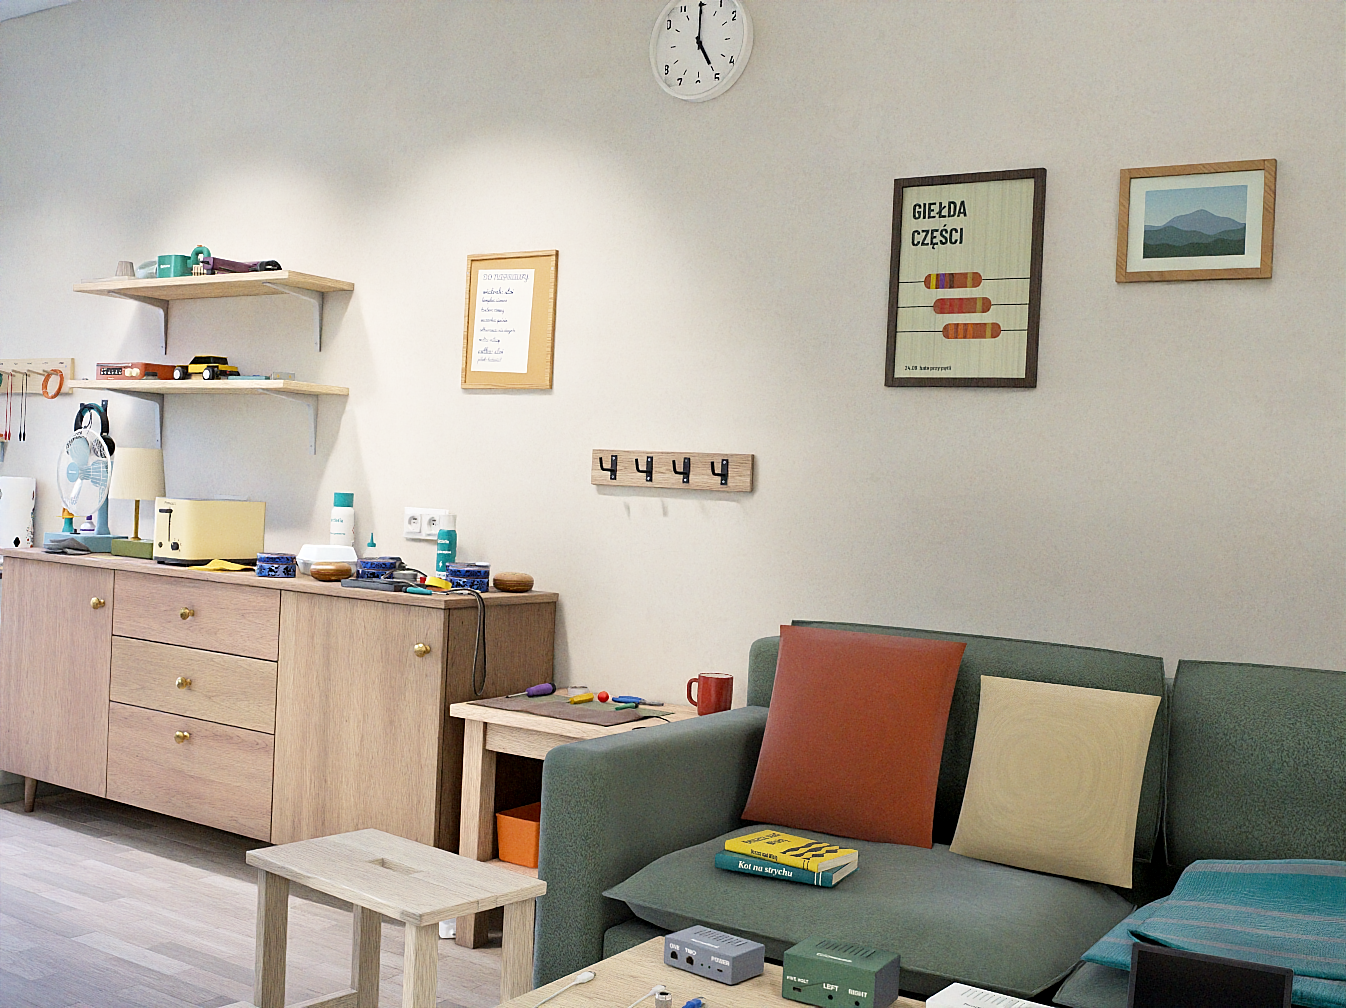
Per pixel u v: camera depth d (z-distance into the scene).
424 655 3.273
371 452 4.012
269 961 2.206
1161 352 2.835
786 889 2.346
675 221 3.470
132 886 3.576
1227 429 2.764
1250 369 2.742
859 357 3.197
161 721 3.817
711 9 3.404
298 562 3.798
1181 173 2.797
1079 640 2.917
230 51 4.372
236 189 4.343
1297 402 2.695
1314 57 2.684
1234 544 2.754
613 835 2.514
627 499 3.534
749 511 3.345
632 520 3.524
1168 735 2.584
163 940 3.183
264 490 4.250
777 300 3.313
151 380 4.160
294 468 4.181
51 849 3.868
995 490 3.020
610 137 3.580
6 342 4.998
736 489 3.344
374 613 3.392
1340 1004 1.818
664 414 3.478
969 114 3.063
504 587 3.536
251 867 3.812
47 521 4.845
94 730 3.977
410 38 3.959
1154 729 2.590
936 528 3.091
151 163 4.571
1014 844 2.501
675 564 3.454
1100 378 2.902
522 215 3.729
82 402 4.747
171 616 3.800
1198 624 2.788
